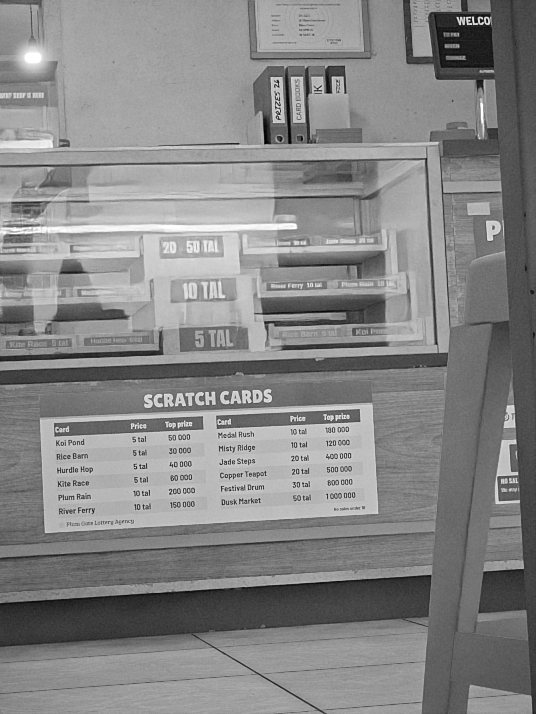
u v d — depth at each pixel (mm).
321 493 3225
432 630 1254
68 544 3126
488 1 6712
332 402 3240
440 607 1246
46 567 3120
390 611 3266
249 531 3191
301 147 3264
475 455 1220
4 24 9291
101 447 3152
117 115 6403
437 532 1257
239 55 6507
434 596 1255
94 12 6412
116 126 6400
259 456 3207
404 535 3251
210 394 3197
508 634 1296
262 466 3207
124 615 3170
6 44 9728
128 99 6415
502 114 806
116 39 6421
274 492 3208
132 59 6428
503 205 810
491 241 3321
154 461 3169
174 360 3189
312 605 3239
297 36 6548
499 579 3311
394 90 6615
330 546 3222
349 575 3225
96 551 3135
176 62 6459
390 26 6629
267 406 3216
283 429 3219
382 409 3259
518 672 1151
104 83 6402
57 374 3145
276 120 6211
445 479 1253
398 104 6614
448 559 1241
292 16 6550
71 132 6366
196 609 3196
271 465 3210
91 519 3140
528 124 786
